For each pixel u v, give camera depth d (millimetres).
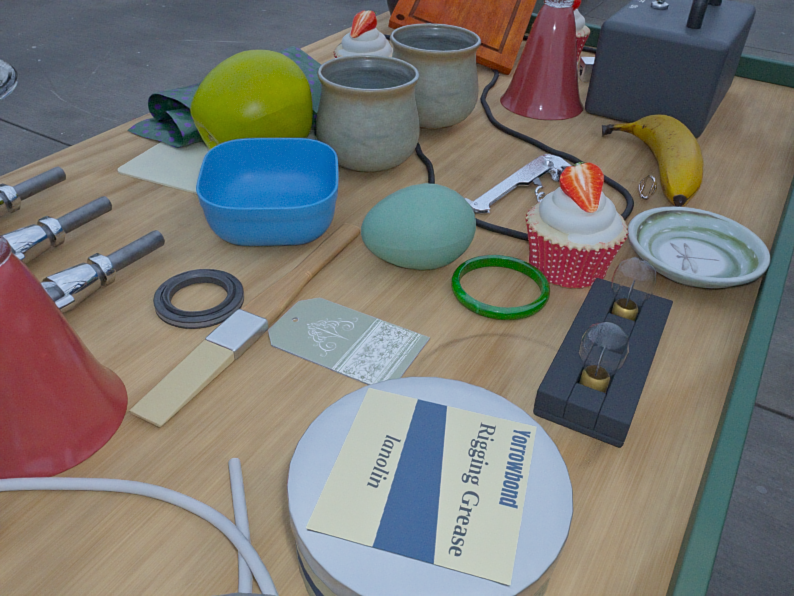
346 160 575
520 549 265
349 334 429
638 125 652
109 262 449
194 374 389
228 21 3701
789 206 531
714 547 293
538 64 693
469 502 280
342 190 576
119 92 2875
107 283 453
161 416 365
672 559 315
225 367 400
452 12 820
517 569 258
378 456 297
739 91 793
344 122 557
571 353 395
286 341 422
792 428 1516
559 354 394
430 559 259
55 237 480
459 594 250
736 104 761
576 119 712
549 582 304
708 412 389
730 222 513
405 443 303
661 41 648
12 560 303
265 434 365
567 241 453
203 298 455
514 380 404
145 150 621
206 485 338
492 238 526
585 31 821
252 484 340
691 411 390
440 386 333
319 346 419
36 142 2482
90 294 442
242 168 546
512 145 657
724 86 713
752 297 478
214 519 313
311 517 272
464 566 258
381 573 255
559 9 671
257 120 537
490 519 274
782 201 589
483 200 560
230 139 543
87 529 317
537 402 375
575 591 301
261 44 3423
